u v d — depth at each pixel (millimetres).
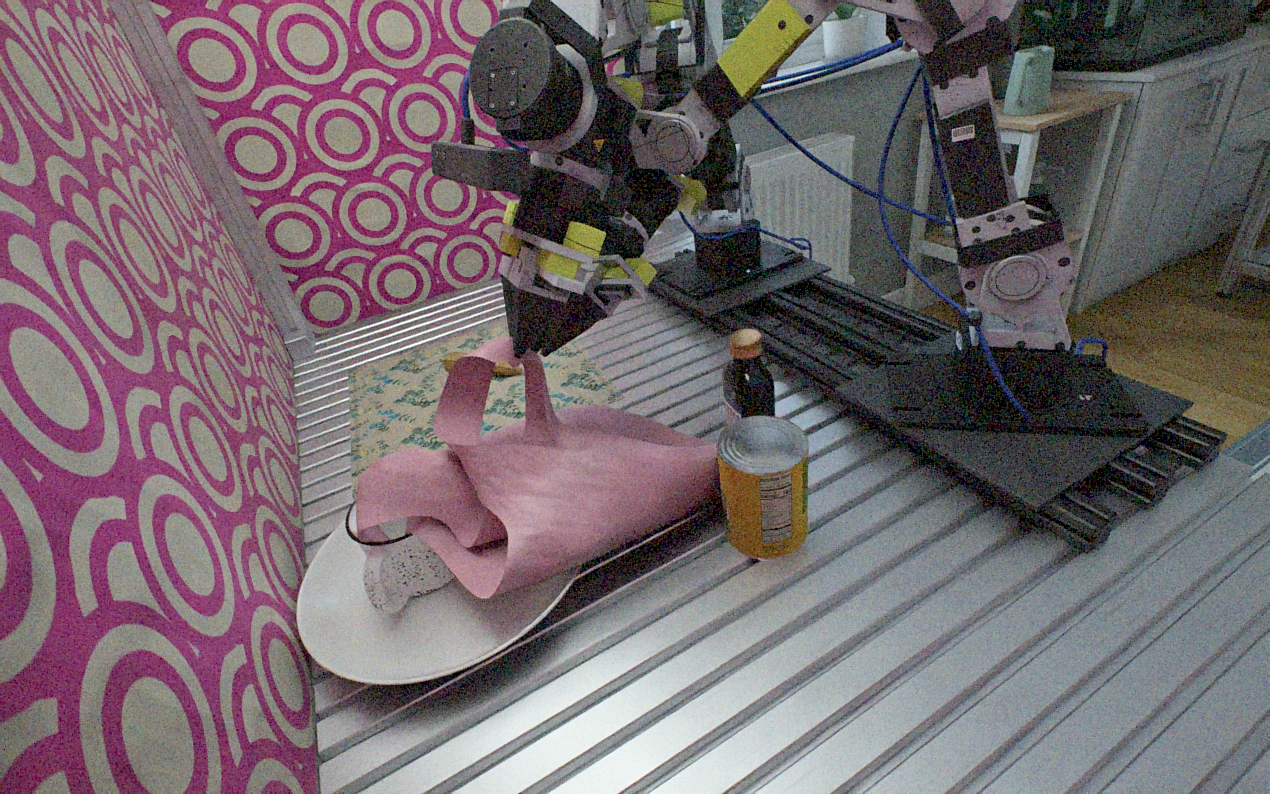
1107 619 439
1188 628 426
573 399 787
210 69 865
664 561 542
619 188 526
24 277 319
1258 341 1878
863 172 1930
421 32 967
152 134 710
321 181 987
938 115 479
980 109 458
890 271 2192
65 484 281
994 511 537
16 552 234
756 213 1640
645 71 659
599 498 488
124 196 525
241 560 449
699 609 495
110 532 301
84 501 290
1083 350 1968
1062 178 2032
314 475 729
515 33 377
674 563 543
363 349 1010
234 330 711
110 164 524
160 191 644
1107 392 579
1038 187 1918
